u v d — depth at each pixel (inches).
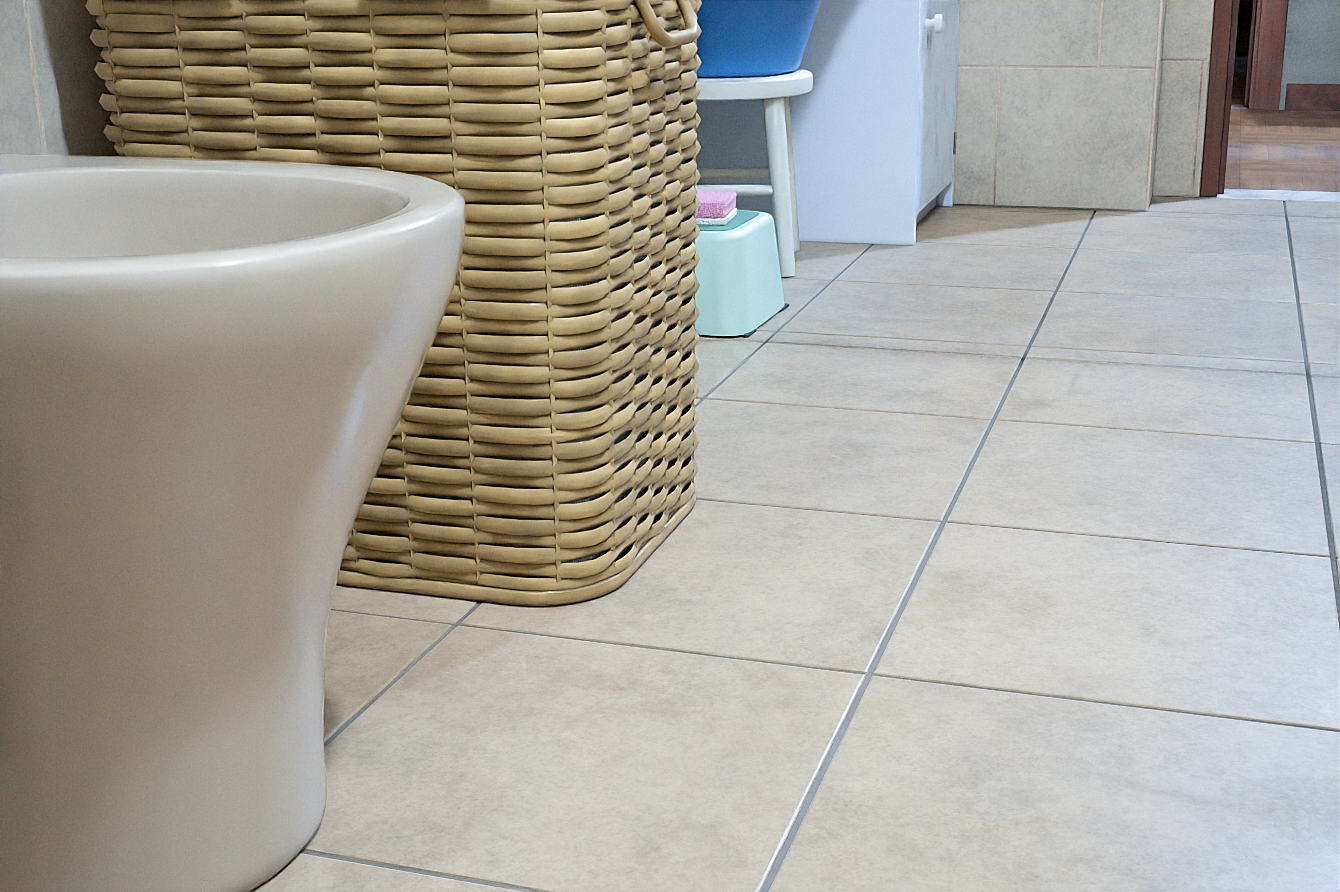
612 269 50.34
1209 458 65.39
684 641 49.79
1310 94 174.66
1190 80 121.98
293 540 34.04
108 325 28.84
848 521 59.36
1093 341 83.39
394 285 32.06
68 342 28.89
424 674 47.94
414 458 52.08
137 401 29.75
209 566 32.83
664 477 57.32
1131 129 117.48
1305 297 91.86
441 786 41.72
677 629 50.64
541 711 45.57
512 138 47.82
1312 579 53.48
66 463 30.41
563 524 51.65
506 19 46.88
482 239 49.01
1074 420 70.57
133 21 50.34
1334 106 174.28
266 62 49.31
